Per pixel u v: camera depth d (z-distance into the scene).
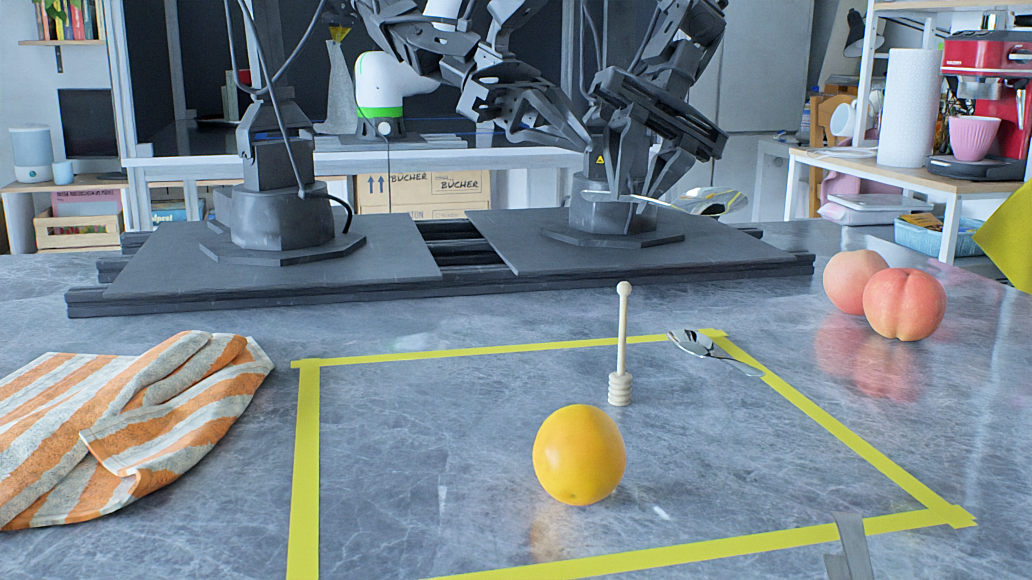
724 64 4.006
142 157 2.267
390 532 0.539
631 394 0.753
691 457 0.640
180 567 0.500
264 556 0.512
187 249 1.103
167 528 0.540
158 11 3.038
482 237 1.323
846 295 0.949
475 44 0.846
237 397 0.698
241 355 0.826
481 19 3.551
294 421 0.694
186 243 1.135
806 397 0.749
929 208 2.090
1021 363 0.830
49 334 0.889
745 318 0.961
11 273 1.117
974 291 1.072
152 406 0.667
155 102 2.866
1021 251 1.691
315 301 0.996
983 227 1.689
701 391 0.760
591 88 0.821
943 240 1.680
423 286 1.026
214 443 0.638
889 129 1.870
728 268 1.114
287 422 0.692
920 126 1.833
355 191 4.166
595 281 1.070
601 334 0.905
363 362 0.821
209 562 0.505
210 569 0.498
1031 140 1.673
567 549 0.523
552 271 1.021
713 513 0.564
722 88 4.038
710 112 4.056
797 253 1.133
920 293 0.855
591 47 3.420
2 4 3.718
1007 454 0.645
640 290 1.065
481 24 3.556
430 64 0.888
